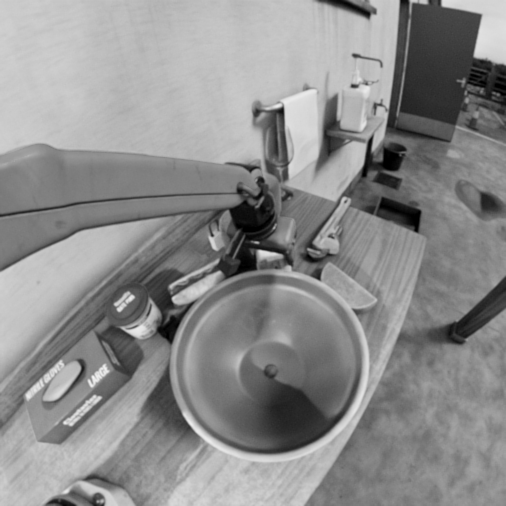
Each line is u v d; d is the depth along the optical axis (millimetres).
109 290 501
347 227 616
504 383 835
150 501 251
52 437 285
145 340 465
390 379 1052
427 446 774
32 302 376
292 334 416
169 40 381
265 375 388
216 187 205
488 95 5828
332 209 672
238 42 514
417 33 2025
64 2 196
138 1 283
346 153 1620
